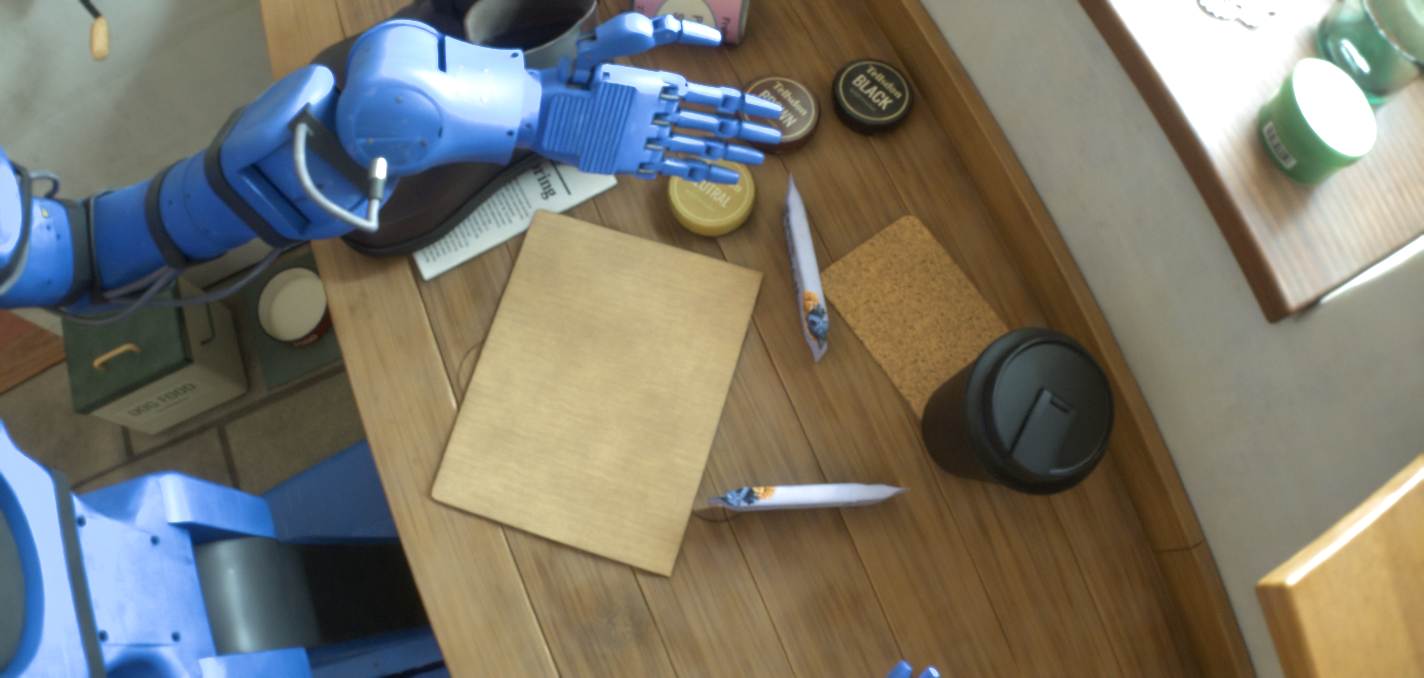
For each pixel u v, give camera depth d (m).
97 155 1.189
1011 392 0.568
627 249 0.769
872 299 0.758
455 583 0.698
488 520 0.712
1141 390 0.673
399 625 0.942
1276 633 0.261
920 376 0.740
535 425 0.727
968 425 0.578
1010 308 0.761
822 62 0.827
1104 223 0.640
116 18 0.967
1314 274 0.444
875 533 0.710
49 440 1.629
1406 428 0.388
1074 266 0.698
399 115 0.488
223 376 1.547
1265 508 0.549
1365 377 0.413
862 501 0.664
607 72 0.550
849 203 0.787
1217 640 0.628
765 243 0.776
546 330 0.749
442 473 0.717
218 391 1.582
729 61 0.829
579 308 0.754
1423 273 0.345
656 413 0.731
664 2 0.773
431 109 0.491
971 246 0.777
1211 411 0.585
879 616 0.692
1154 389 0.653
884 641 0.687
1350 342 0.418
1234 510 0.590
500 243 0.773
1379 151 0.470
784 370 0.746
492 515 0.709
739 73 0.823
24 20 0.873
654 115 0.578
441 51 0.534
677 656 0.684
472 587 0.697
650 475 0.717
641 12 0.783
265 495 1.233
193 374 1.466
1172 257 0.570
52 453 1.621
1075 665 0.679
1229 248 0.504
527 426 0.727
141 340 1.395
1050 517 0.712
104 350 1.390
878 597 0.696
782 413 0.736
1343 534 0.258
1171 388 0.628
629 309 0.754
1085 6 0.514
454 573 0.700
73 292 0.583
